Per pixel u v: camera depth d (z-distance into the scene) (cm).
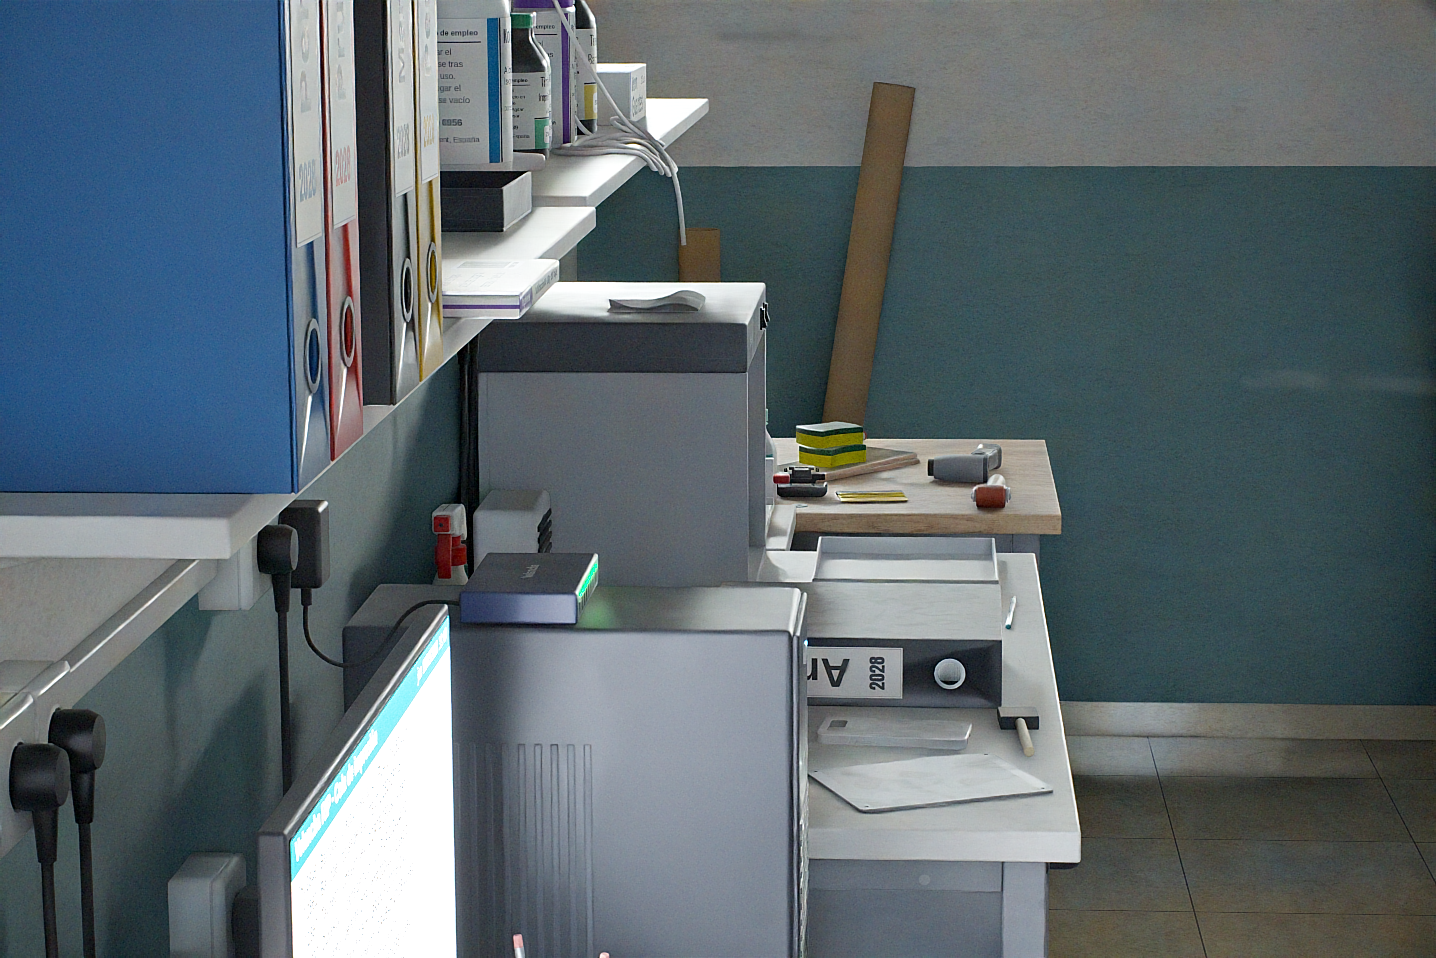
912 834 289.6
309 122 136.9
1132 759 657.2
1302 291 657.8
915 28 654.0
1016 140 656.5
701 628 263.6
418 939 225.1
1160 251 658.4
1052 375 664.3
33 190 133.7
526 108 322.5
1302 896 564.3
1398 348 658.5
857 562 409.2
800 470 468.0
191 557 130.6
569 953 268.6
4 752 178.2
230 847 255.5
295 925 181.0
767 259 664.2
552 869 267.4
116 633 212.9
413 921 222.8
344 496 304.6
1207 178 655.2
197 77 132.4
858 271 635.3
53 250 134.1
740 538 373.7
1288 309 658.7
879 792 300.8
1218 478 665.7
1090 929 546.4
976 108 656.0
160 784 232.0
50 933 182.1
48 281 134.3
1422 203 653.1
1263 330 659.8
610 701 264.6
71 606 207.5
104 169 133.3
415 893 223.6
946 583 387.8
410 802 221.2
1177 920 551.1
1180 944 538.2
